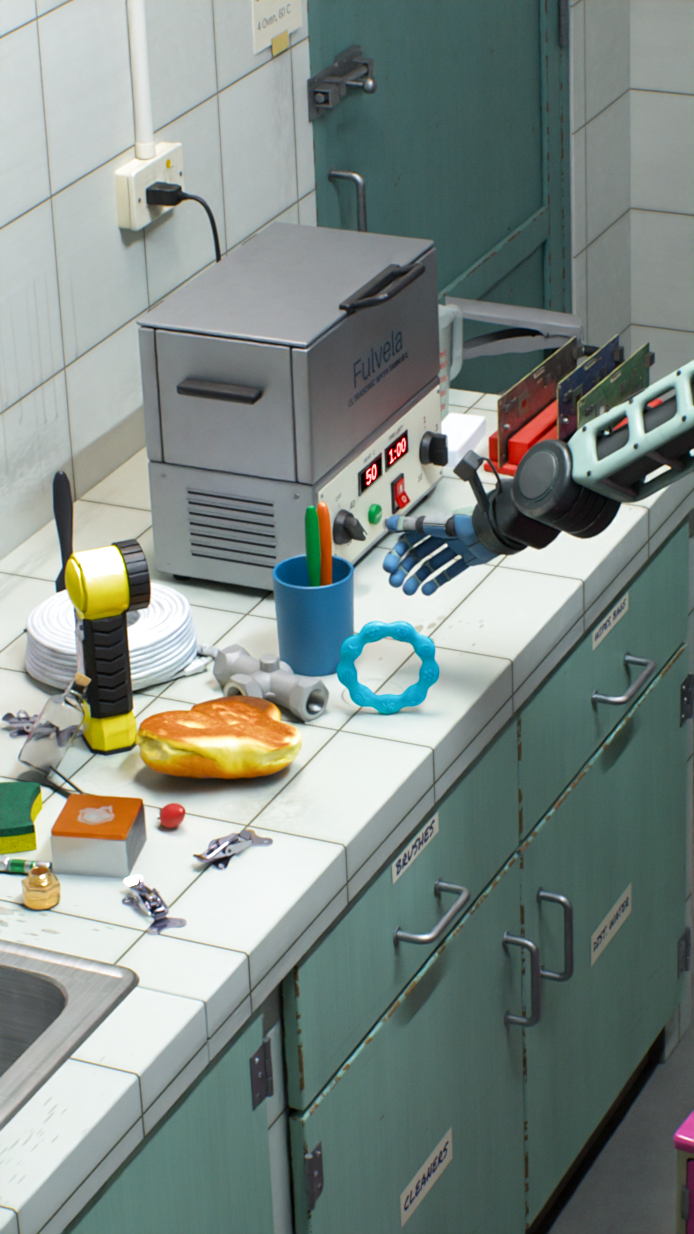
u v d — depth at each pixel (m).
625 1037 3.897
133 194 3.680
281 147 4.064
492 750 3.329
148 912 2.879
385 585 3.484
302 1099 3.018
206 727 3.095
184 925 2.873
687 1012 4.199
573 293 5.107
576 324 4.472
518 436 3.733
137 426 3.828
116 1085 2.655
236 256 3.545
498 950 3.439
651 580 3.716
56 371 3.630
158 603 3.336
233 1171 2.894
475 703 3.241
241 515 3.425
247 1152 2.916
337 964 3.040
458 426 3.813
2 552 3.582
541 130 4.917
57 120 3.544
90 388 3.708
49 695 3.281
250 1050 2.887
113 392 3.760
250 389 3.345
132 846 2.960
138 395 3.818
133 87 3.682
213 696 3.267
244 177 3.983
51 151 3.543
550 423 3.765
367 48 4.299
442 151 4.583
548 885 3.553
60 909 2.907
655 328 5.353
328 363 3.358
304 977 2.973
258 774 3.082
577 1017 3.717
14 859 2.963
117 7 3.626
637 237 5.297
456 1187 3.434
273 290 3.445
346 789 3.086
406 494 3.576
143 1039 2.714
